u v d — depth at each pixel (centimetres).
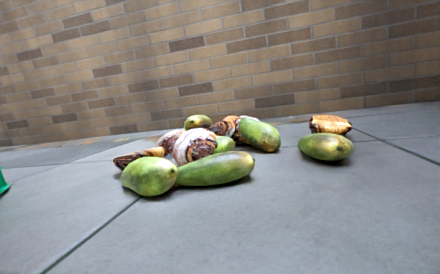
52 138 169.5
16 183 56.3
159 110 145.1
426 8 103.7
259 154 53.7
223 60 128.7
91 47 143.8
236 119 67.4
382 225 21.4
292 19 116.2
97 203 36.2
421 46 107.7
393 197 26.2
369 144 49.8
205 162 35.7
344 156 37.6
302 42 117.9
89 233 27.3
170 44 132.7
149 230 25.9
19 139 176.7
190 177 35.4
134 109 148.7
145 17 131.7
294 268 17.5
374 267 16.6
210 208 29.4
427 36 106.2
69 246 24.9
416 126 61.1
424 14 104.4
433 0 102.4
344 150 36.9
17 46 155.2
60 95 158.1
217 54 128.5
